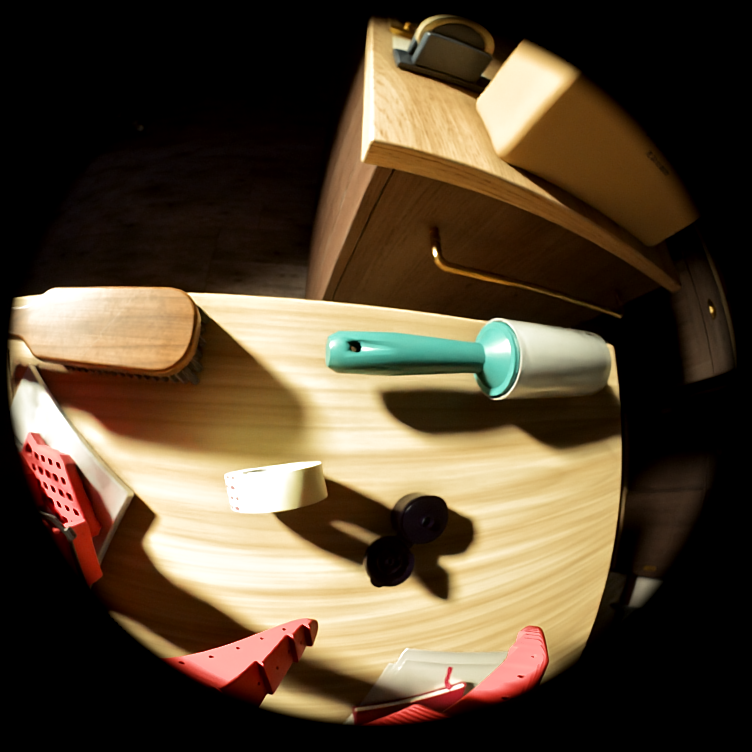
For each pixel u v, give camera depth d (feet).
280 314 0.729
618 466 0.942
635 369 4.372
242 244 3.632
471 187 0.901
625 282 1.413
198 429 0.624
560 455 0.863
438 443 0.764
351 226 1.192
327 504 0.665
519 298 1.774
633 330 4.429
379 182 0.947
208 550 0.565
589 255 1.235
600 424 0.945
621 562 3.706
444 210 1.077
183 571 0.531
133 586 0.470
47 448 0.424
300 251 3.815
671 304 3.539
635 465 4.148
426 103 0.858
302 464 0.594
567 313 1.937
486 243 1.266
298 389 0.704
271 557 0.602
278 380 0.697
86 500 0.450
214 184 3.699
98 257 3.021
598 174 0.802
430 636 0.636
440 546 0.707
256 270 3.612
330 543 0.645
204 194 3.628
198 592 0.526
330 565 0.631
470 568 0.712
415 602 0.655
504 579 0.728
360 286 1.697
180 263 3.363
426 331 0.820
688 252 2.985
